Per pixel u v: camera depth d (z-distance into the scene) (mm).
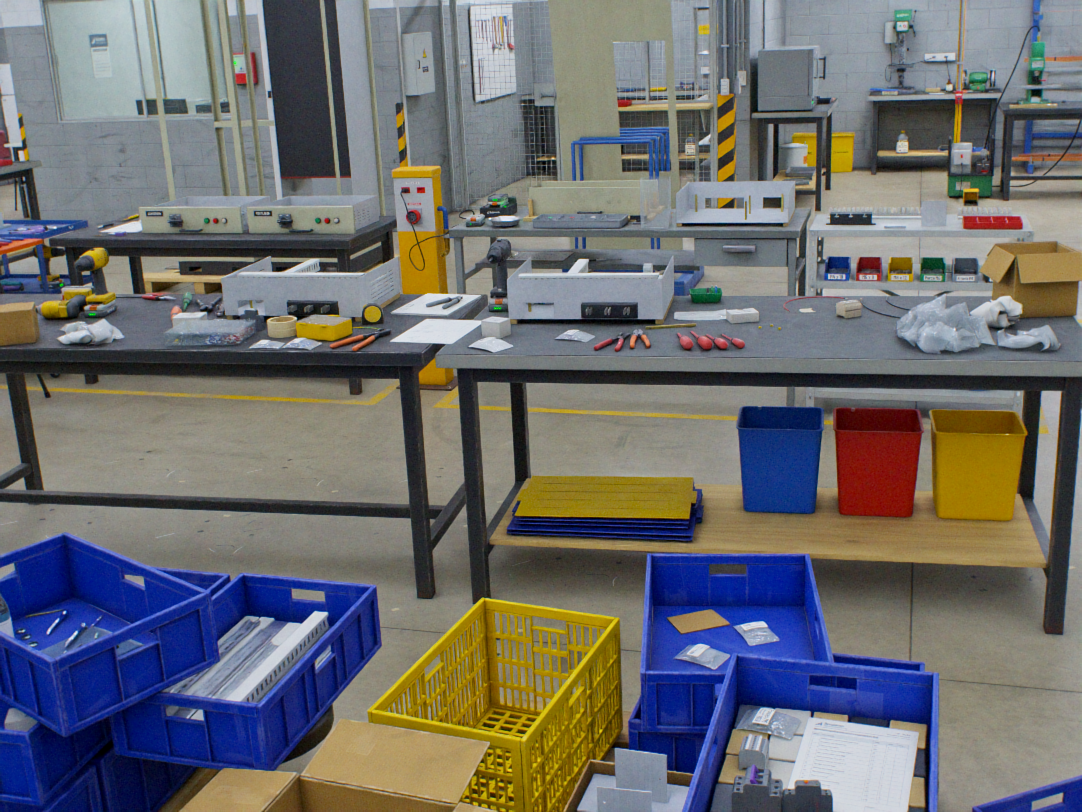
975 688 3512
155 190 11723
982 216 5552
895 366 3590
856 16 13385
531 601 4150
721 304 4313
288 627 3052
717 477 5142
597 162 8286
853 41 13466
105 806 2700
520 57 14007
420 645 3897
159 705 2600
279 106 8836
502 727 3153
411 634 3969
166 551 4677
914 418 4270
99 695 2472
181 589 2684
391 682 3690
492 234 5976
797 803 2219
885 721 2512
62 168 11922
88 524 4964
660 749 2765
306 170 8923
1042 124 13204
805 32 13570
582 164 8268
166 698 2579
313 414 6198
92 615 2909
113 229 6807
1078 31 12857
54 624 2851
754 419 4391
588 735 2900
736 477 5132
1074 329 3801
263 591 3112
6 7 11584
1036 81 11381
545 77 14471
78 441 5962
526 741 2543
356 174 8913
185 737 2606
